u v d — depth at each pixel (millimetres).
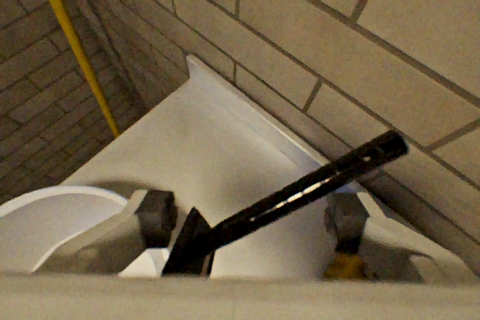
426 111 199
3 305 50
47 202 287
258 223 98
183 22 358
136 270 326
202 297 51
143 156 387
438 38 159
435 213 275
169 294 52
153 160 386
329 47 219
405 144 85
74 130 948
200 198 367
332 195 96
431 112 197
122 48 660
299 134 354
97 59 826
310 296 51
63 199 289
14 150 814
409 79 190
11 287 54
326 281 55
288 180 382
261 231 353
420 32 164
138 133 401
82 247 73
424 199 272
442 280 62
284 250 345
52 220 308
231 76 371
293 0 211
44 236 317
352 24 191
